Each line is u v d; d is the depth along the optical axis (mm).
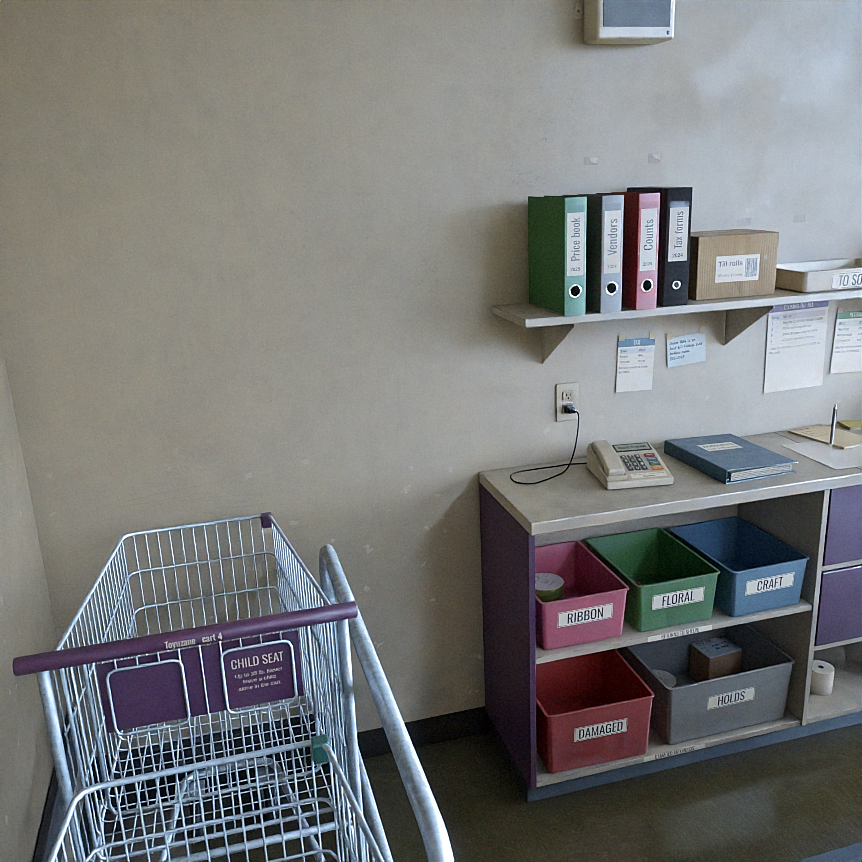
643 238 2153
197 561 2273
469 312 2367
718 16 2334
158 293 2131
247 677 1613
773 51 2405
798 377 2722
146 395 2190
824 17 2420
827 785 2473
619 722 2405
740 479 2346
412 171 2221
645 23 2191
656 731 2558
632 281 2200
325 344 2281
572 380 2510
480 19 2165
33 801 1858
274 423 2301
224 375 2230
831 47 2450
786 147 2497
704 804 2419
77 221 2038
